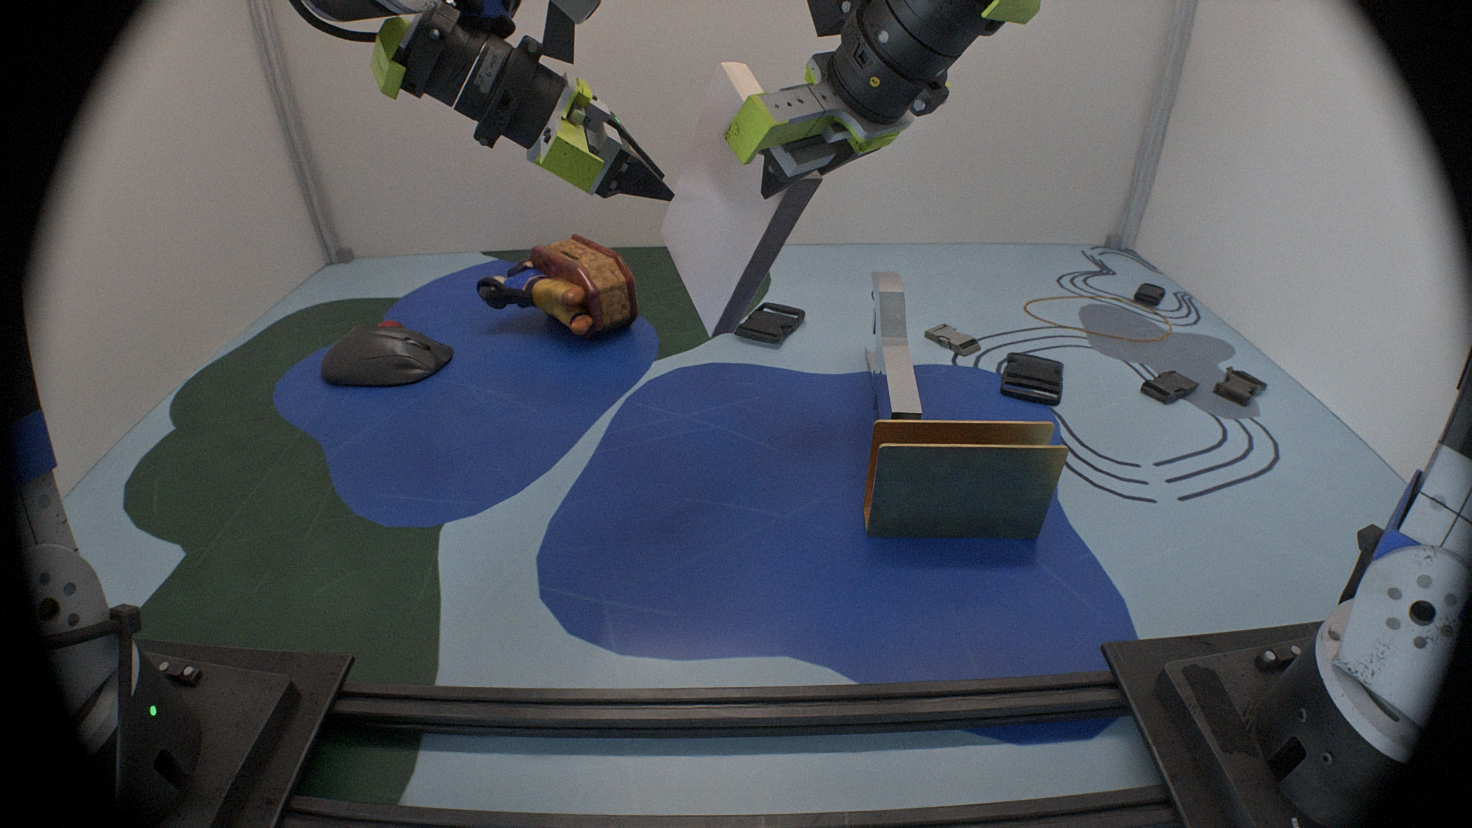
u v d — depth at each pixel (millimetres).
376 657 382
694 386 635
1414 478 232
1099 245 957
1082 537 461
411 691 342
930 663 379
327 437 571
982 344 699
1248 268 701
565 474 526
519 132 421
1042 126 856
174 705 274
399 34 363
